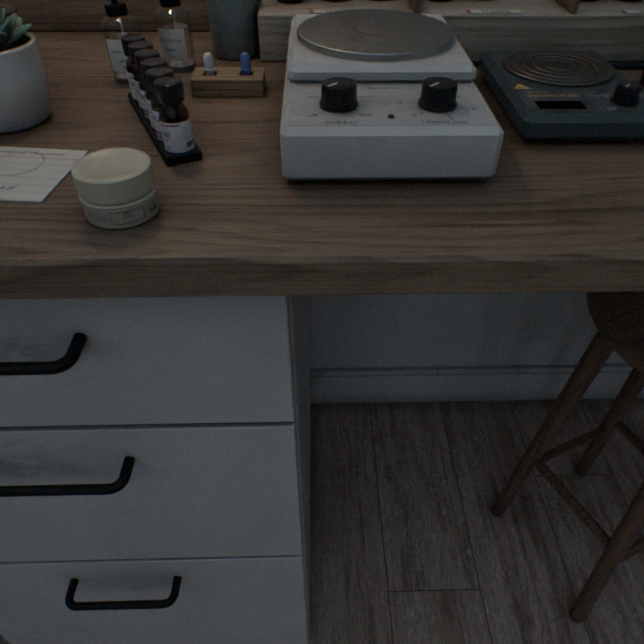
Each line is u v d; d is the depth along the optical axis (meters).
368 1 0.643
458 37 0.623
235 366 0.459
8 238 0.373
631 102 0.476
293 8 0.618
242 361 0.456
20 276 0.361
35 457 0.535
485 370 1.356
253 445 0.532
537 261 0.364
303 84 0.458
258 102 0.549
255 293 0.375
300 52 0.475
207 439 0.524
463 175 0.421
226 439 0.525
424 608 1.059
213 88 0.552
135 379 0.466
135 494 0.583
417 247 0.369
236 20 0.609
